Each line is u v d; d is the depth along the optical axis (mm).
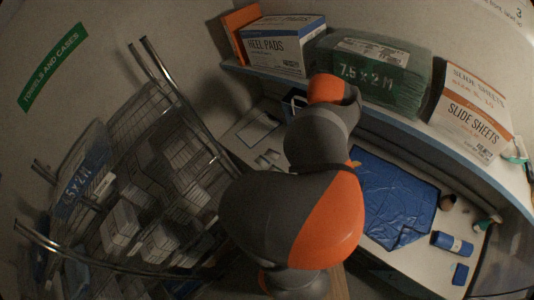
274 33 667
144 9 639
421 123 475
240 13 803
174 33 841
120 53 673
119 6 528
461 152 365
